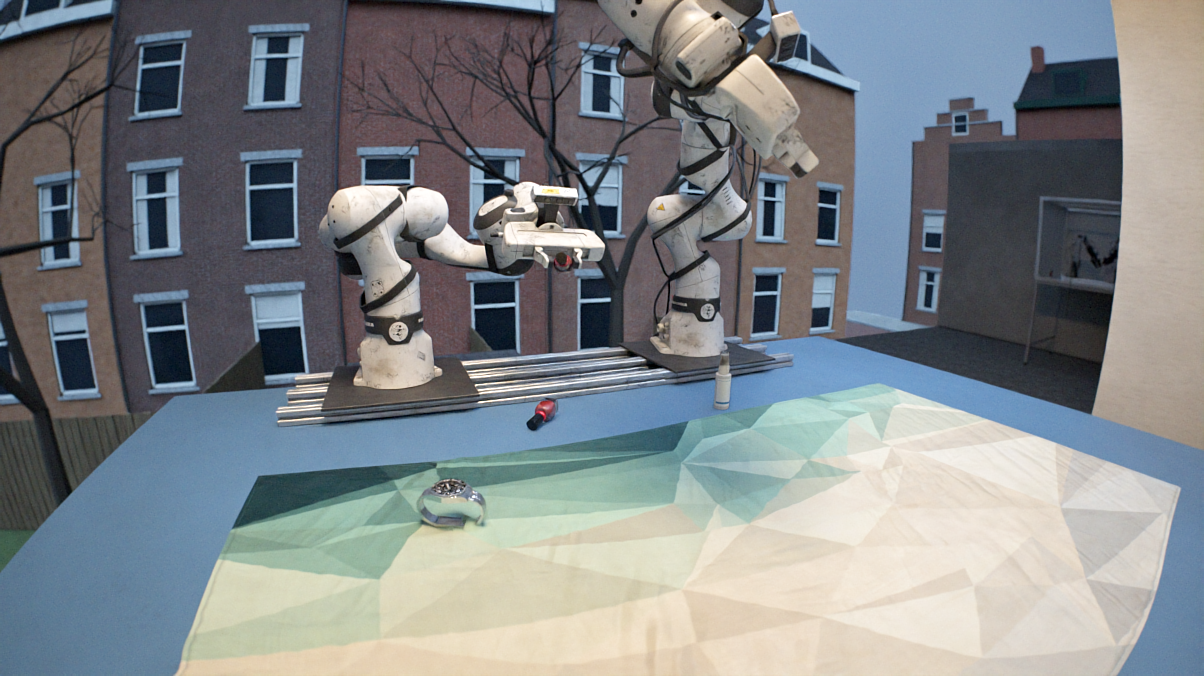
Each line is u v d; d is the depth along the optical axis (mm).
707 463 727
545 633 387
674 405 978
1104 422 790
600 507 603
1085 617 321
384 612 389
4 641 195
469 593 432
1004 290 5257
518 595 435
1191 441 766
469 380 986
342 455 699
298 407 803
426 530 530
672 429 856
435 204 938
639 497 629
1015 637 326
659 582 461
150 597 332
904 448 752
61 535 366
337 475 635
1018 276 5061
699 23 464
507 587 446
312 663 314
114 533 405
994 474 635
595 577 468
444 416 886
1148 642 261
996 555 448
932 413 907
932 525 526
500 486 645
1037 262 3959
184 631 308
